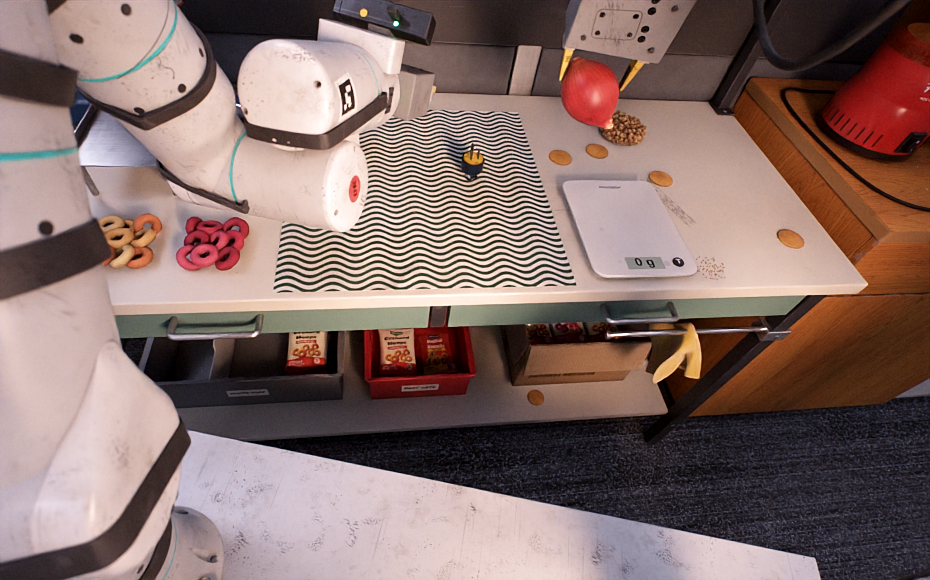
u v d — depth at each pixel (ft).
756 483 4.475
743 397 4.243
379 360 4.231
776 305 2.854
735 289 2.512
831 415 4.993
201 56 1.387
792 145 3.210
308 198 1.660
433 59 3.207
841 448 4.775
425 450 4.364
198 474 2.209
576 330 4.202
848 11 3.240
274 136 1.543
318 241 2.413
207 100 1.436
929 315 3.406
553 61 3.306
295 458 2.294
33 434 0.854
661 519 4.196
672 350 3.153
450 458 4.342
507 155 2.996
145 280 2.178
